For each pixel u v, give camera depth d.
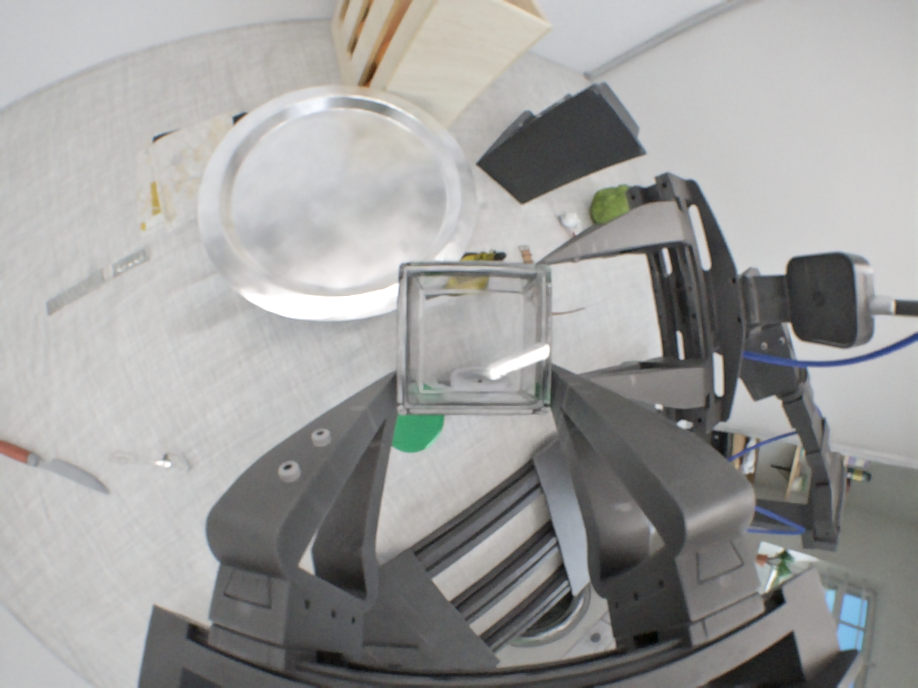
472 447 0.434
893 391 0.264
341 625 0.055
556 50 0.364
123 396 0.175
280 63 0.166
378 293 0.229
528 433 0.488
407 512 0.392
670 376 0.121
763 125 0.266
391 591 0.341
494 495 0.446
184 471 0.222
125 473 0.180
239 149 0.133
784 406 0.188
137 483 0.190
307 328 0.295
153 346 0.192
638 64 0.365
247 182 0.155
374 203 0.222
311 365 0.304
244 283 0.169
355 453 0.072
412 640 0.367
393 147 0.216
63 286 0.099
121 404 0.174
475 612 0.437
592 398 0.077
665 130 0.463
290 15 0.127
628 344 0.622
